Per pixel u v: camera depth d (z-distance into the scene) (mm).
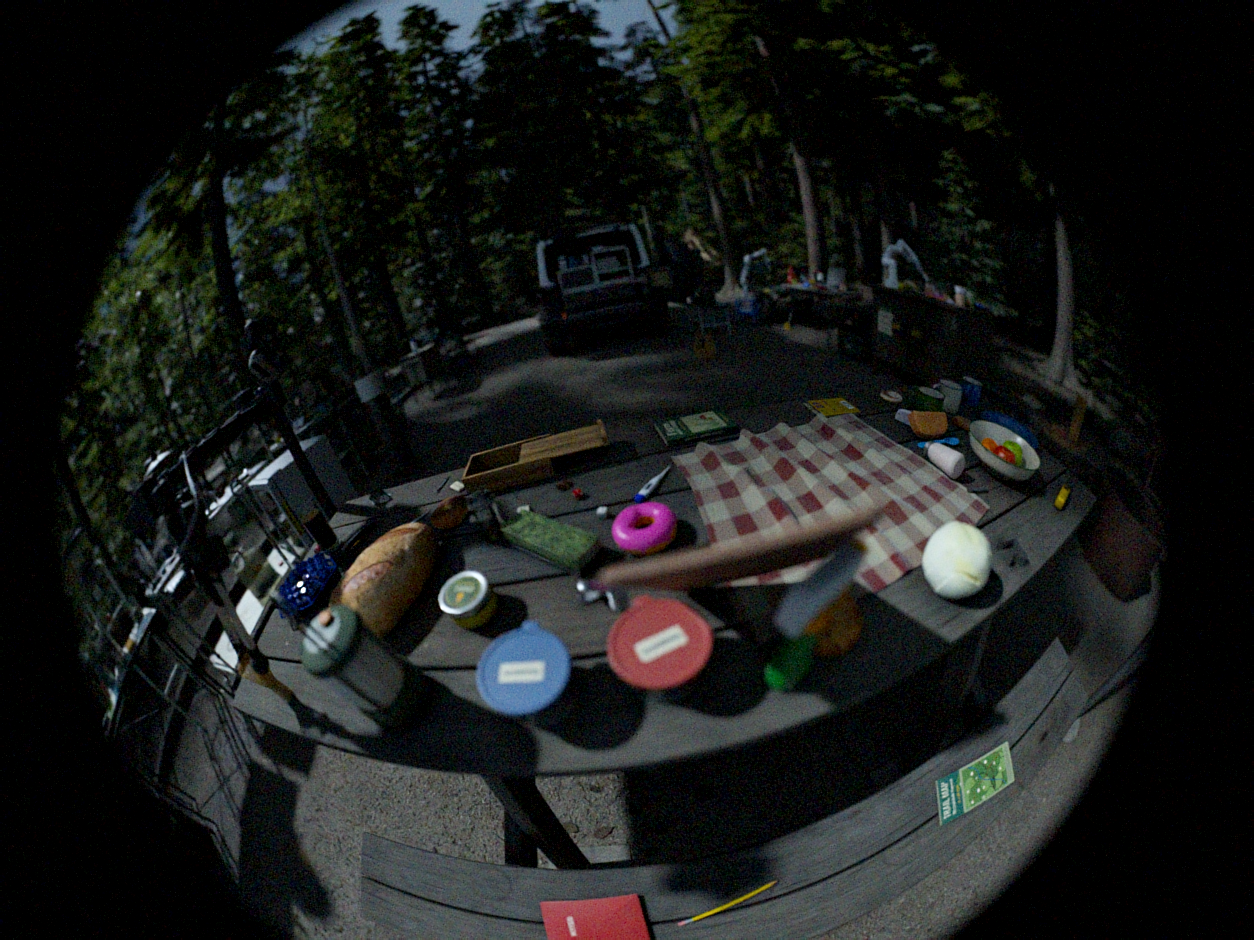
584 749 318
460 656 443
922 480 524
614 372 3921
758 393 2785
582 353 5090
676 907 273
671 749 303
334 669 261
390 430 2608
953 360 1719
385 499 876
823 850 290
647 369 3797
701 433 790
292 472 1286
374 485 2854
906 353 2265
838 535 215
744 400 2710
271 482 1165
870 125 2945
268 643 480
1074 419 651
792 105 3643
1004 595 280
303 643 276
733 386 2991
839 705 288
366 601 455
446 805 758
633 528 554
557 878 344
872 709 772
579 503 689
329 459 1512
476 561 605
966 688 412
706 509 601
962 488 472
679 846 611
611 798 772
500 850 635
